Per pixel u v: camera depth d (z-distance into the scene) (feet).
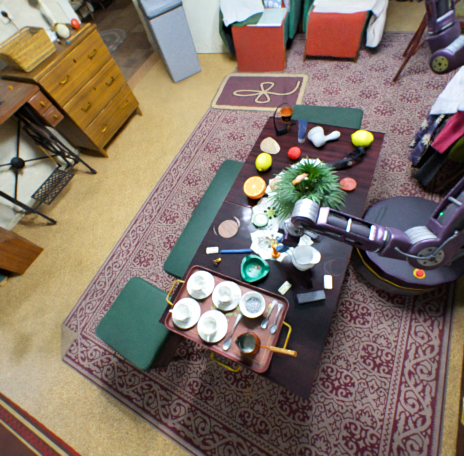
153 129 8.087
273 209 3.331
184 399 4.399
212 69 9.064
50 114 5.907
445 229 1.830
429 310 4.340
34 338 5.484
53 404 4.784
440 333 4.162
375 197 5.516
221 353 2.783
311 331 2.781
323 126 4.154
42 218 7.152
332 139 3.929
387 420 3.785
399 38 7.871
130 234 6.284
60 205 7.262
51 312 5.702
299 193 3.378
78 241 6.517
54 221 6.862
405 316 4.364
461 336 4.110
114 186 7.209
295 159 3.940
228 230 3.550
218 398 4.313
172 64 8.493
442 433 3.632
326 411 3.963
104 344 5.115
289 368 2.656
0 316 5.902
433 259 1.899
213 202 4.560
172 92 8.858
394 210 4.405
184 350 4.778
